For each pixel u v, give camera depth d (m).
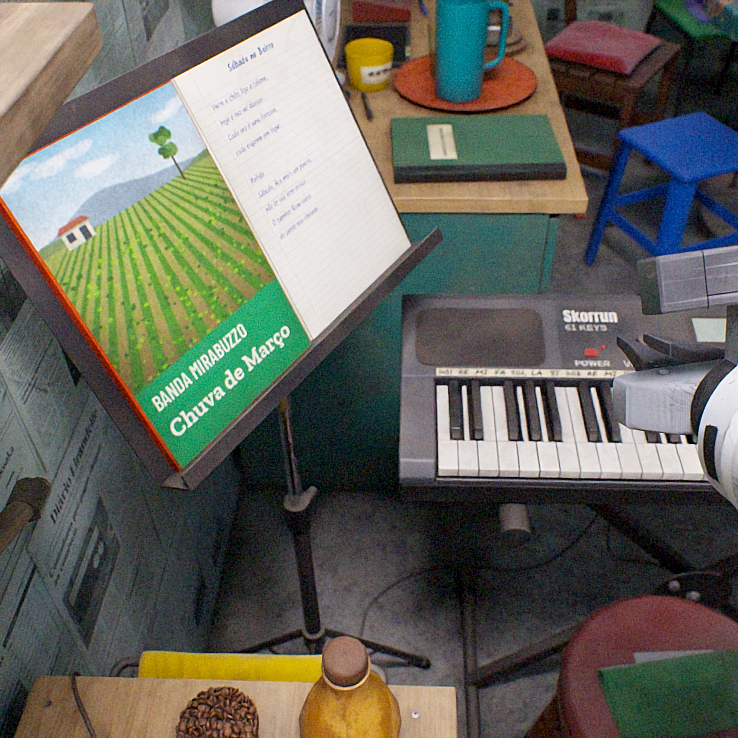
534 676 1.601
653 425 0.482
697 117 2.361
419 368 1.064
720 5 2.204
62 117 0.693
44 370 0.899
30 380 0.865
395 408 1.748
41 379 0.891
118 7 1.113
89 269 0.694
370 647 1.455
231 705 0.775
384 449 1.838
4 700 0.818
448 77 1.620
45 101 0.332
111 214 0.711
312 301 0.896
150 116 0.744
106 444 1.089
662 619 1.169
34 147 0.674
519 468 0.956
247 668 0.908
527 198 1.388
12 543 0.829
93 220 0.699
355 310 0.879
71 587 0.980
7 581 0.819
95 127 0.703
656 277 0.421
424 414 1.010
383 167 1.474
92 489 1.042
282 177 0.871
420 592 1.744
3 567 0.810
